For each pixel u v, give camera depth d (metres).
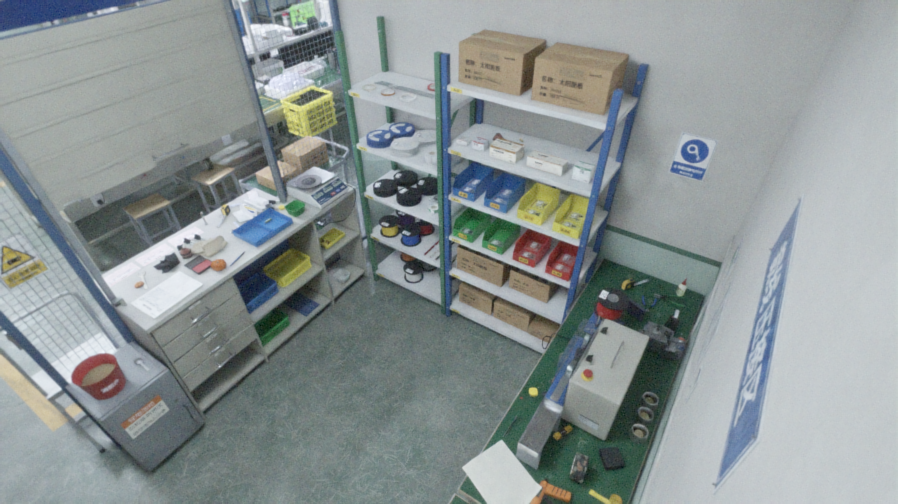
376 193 3.340
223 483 2.712
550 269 2.803
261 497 2.652
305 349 3.429
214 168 4.497
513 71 2.279
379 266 3.918
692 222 2.562
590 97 2.144
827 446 0.435
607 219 2.821
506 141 2.598
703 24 2.036
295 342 3.479
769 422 0.629
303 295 3.728
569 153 2.633
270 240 2.943
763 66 2.001
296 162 3.592
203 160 4.442
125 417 2.444
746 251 1.703
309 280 3.720
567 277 2.764
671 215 2.607
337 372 3.276
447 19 2.696
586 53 2.205
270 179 3.436
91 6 3.179
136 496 2.663
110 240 4.410
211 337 2.796
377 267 3.879
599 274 2.884
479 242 3.065
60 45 1.937
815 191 0.967
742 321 1.165
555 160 2.456
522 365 3.304
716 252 2.582
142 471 2.770
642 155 2.508
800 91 1.979
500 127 2.883
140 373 2.543
